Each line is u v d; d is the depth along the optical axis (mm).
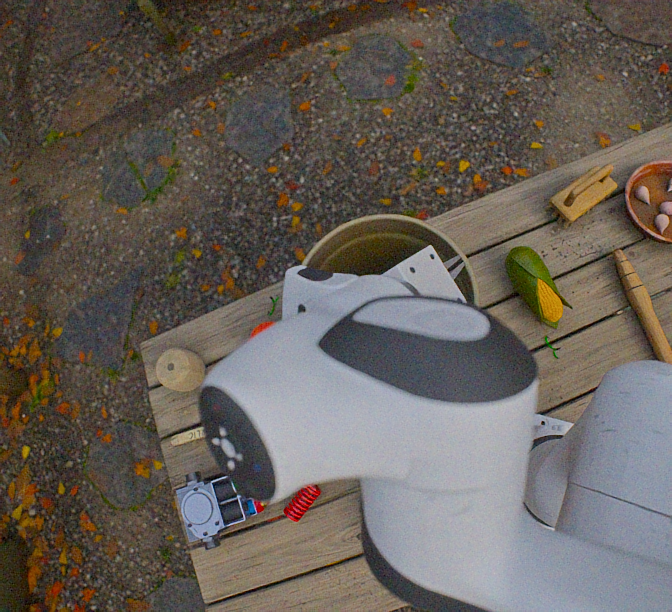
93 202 2037
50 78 2389
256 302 824
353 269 681
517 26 1900
